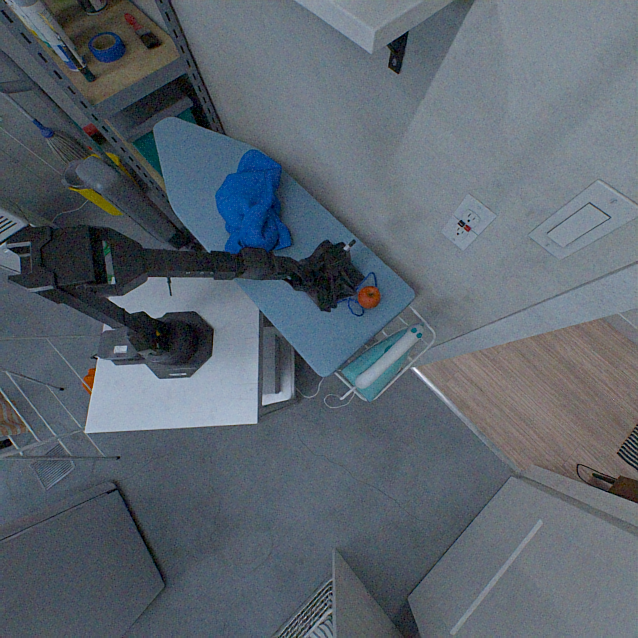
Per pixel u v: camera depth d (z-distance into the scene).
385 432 1.424
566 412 1.438
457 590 1.072
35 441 1.437
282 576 1.260
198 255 0.407
